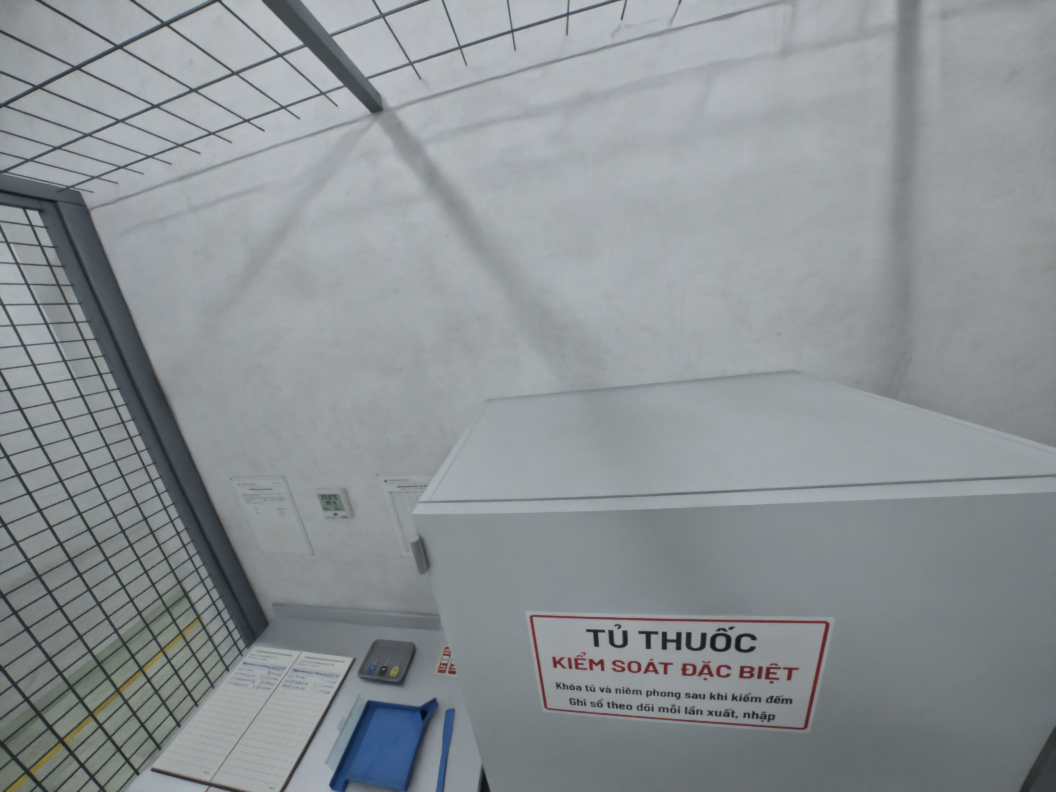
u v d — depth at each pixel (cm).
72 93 70.0
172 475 91.5
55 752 143.1
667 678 35.2
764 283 58.6
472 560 34.8
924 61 46.3
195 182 71.2
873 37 46.5
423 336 72.7
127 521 204.3
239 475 95.2
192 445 95.1
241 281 76.4
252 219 71.5
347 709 79.3
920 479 26.9
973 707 30.0
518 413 60.9
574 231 61.6
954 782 33.1
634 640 34.3
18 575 159.0
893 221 52.6
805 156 52.2
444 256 66.9
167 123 68.4
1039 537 24.5
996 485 25.0
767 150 52.9
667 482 32.8
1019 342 54.2
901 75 47.2
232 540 104.5
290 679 87.4
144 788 68.2
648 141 55.4
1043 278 51.1
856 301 56.8
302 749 71.4
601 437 45.6
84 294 76.7
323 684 85.1
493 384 73.2
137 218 76.3
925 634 28.6
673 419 47.7
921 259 53.3
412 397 77.5
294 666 90.9
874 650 30.0
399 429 80.7
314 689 84.1
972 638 27.9
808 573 28.8
